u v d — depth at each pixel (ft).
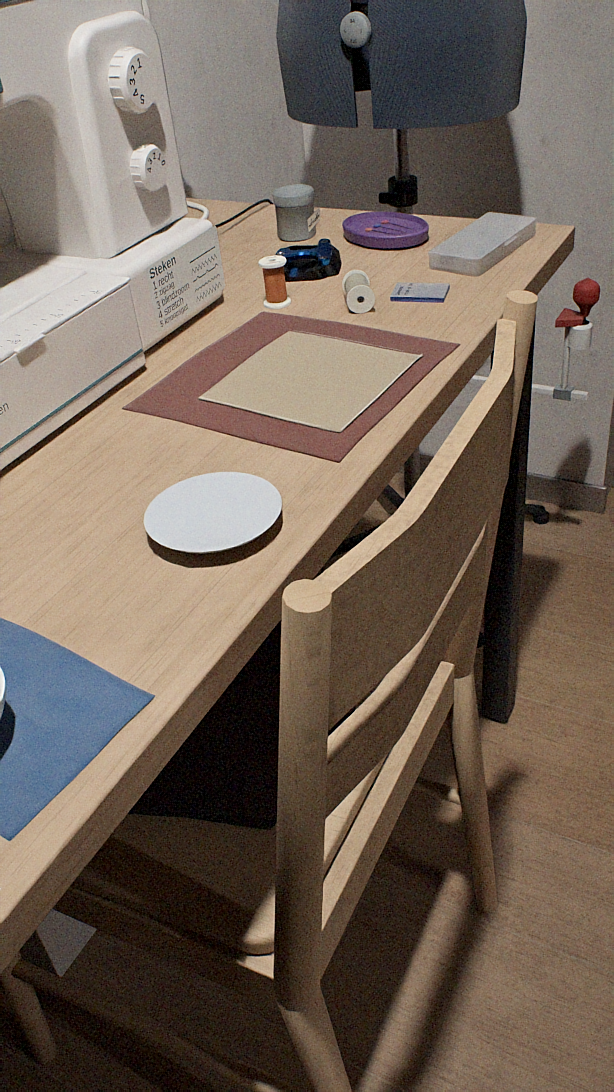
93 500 2.168
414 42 3.766
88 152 2.517
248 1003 3.679
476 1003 3.596
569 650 5.076
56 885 1.410
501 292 2.917
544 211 5.133
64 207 2.605
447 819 4.279
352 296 2.851
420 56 3.794
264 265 2.897
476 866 3.712
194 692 1.652
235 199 5.136
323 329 2.807
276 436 2.318
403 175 4.471
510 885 3.983
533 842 4.141
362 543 1.632
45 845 1.406
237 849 2.500
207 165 4.846
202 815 2.556
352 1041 3.525
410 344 2.668
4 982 3.189
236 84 4.915
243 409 2.442
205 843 2.524
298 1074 3.448
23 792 1.490
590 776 4.397
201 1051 2.874
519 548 4.095
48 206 2.631
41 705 1.643
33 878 1.363
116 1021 2.990
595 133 4.784
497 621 4.305
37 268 2.665
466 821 3.571
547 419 5.865
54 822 1.439
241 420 2.401
